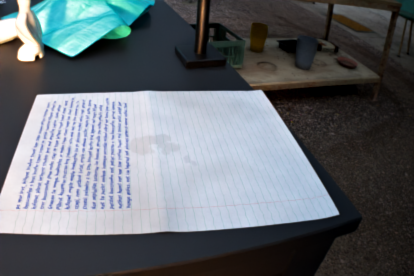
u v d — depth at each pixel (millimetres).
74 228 259
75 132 363
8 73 487
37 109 401
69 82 459
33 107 405
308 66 2093
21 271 225
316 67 2158
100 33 543
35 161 324
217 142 349
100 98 422
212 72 486
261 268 280
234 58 2035
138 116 388
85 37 540
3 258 233
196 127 371
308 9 4351
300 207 273
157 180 301
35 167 316
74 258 236
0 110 401
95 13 611
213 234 254
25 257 235
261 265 277
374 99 2218
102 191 292
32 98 424
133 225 262
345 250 1207
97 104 410
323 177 303
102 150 338
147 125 372
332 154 1724
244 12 3957
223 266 247
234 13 3902
